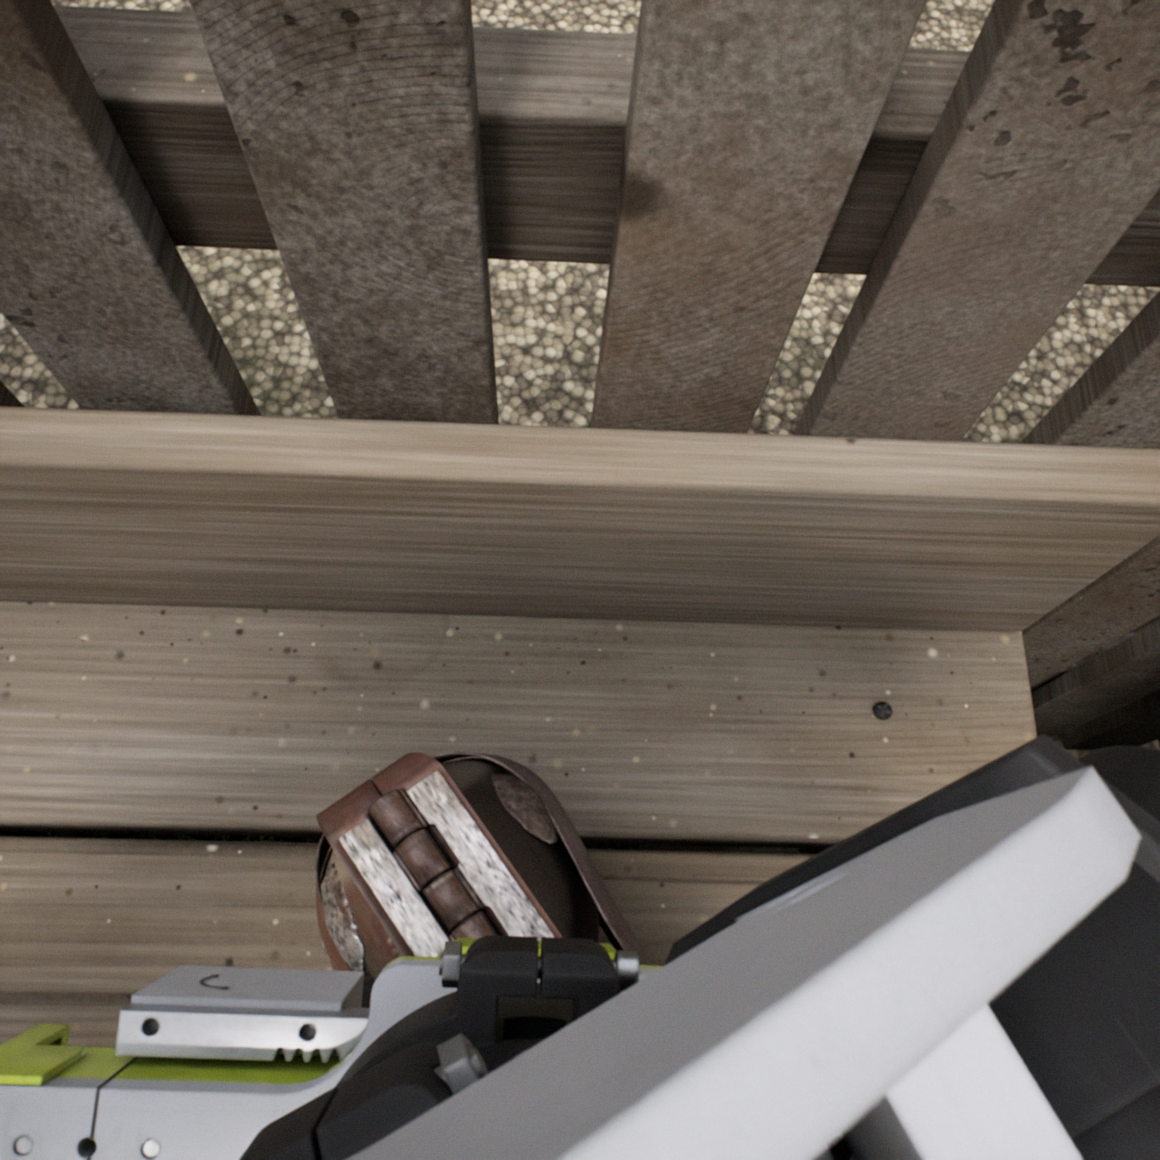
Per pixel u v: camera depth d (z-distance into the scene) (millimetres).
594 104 333
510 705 377
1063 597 357
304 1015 183
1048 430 492
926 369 427
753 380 437
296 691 375
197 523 309
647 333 406
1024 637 766
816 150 314
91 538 321
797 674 386
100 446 275
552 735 374
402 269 371
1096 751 112
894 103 339
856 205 366
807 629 393
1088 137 307
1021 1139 59
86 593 370
